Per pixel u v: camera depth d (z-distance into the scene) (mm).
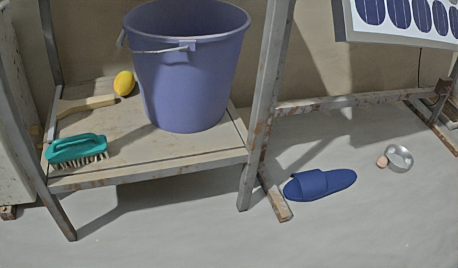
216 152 654
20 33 688
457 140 1150
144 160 617
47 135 628
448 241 734
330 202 853
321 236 762
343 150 1031
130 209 783
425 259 693
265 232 766
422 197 877
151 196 824
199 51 529
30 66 769
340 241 751
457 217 807
